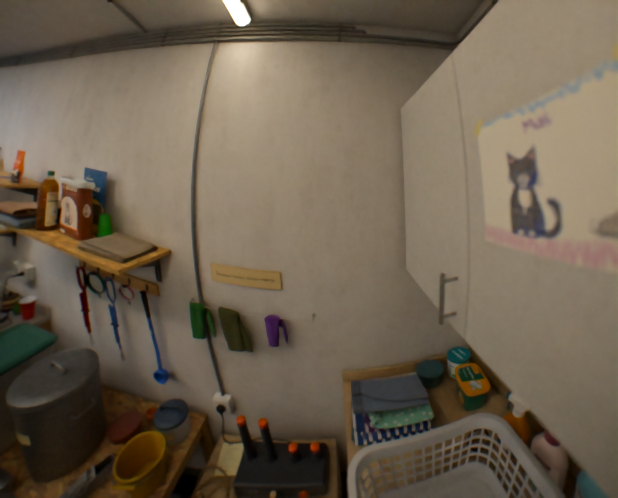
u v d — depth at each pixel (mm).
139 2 641
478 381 436
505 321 239
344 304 709
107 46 755
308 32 982
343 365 610
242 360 532
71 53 676
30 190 399
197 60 873
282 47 963
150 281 547
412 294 761
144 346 417
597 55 166
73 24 567
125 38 798
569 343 127
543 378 132
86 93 679
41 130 527
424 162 663
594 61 170
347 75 978
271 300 662
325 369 590
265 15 930
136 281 512
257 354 560
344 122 920
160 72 819
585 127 183
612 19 142
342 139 899
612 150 148
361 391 424
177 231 658
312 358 601
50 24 486
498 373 204
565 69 210
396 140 936
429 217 598
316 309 684
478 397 382
